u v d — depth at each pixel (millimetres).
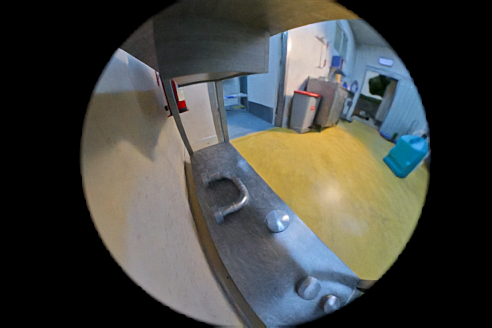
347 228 468
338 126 2040
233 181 488
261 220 368
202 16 79
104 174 72
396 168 754
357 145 1362
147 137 267
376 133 2100
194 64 136
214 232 320
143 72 240
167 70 114
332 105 1229
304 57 1101
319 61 1286
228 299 167
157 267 85
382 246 279
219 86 543
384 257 217
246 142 1312
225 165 616
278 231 312
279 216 357
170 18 55
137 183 158
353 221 495
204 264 239
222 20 100
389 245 256
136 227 101
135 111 201
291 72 1172
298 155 1111
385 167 903
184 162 754
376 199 580
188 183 601
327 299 104
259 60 196
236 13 87
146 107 283
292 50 949
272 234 323
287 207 410
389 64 1077
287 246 284
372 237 359
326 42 999
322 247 261
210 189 477
